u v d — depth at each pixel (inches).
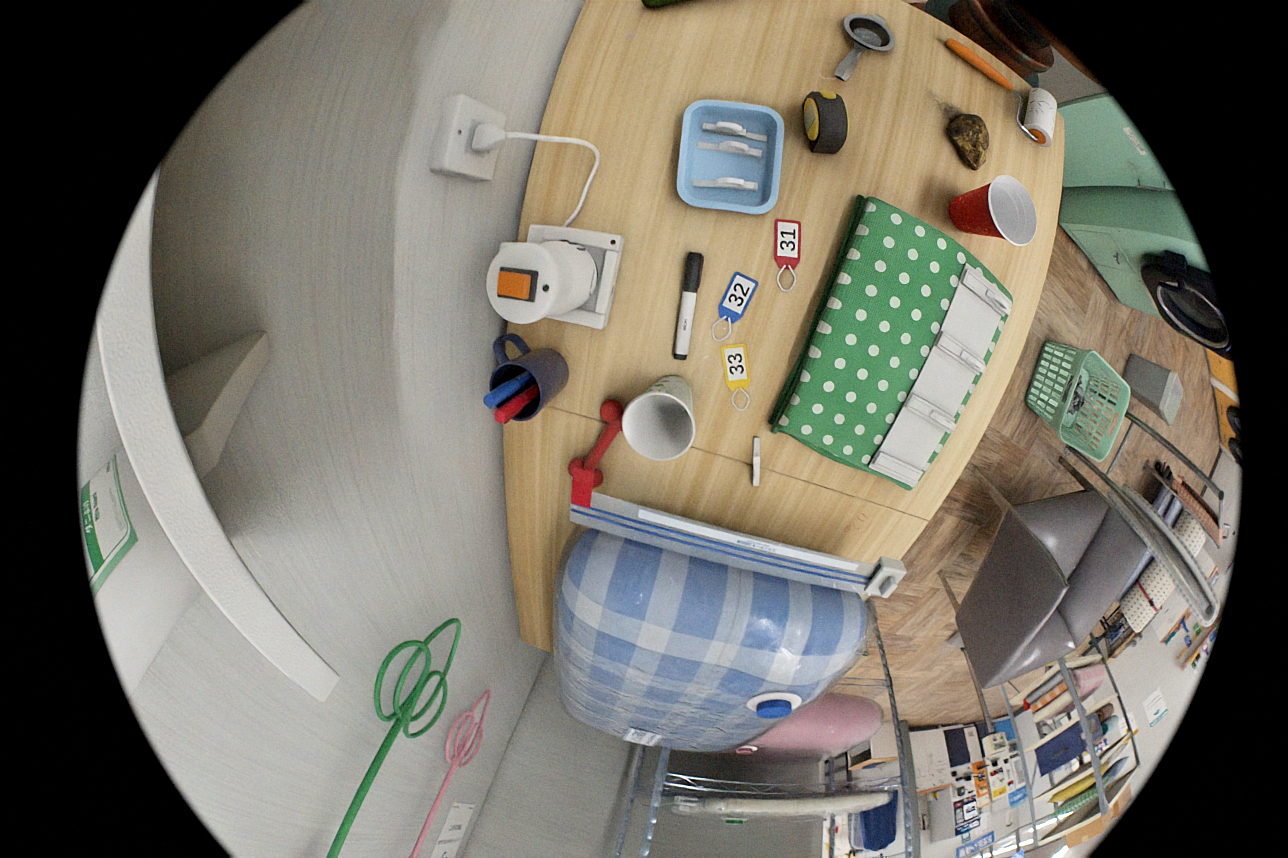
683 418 17.81
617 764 41.64
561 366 17.85
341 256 6.65
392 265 8.99
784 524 21.41
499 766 36.27
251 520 5.56
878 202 10.35
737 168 12.01
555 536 25.65
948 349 12.35
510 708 38.49
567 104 11.04
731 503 21.30
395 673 13.95
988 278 10.30
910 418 14.69
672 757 44.22
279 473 6.64
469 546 21.60
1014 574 31.25
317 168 4.02
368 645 11.76
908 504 19.01
